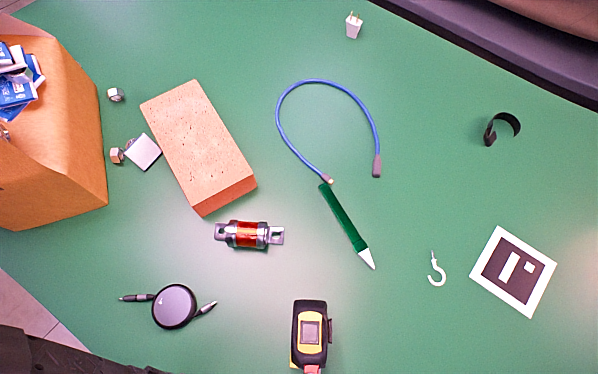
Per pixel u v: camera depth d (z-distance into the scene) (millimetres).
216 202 517
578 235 517
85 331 473
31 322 1208
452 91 618
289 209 537
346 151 575
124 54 658
